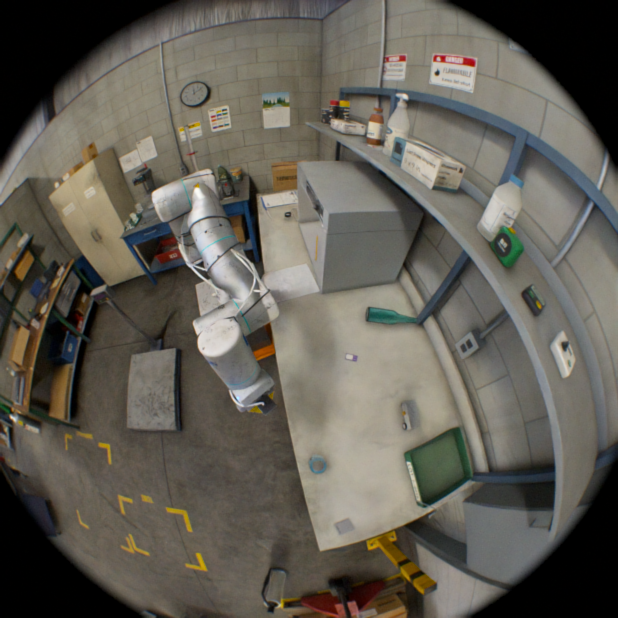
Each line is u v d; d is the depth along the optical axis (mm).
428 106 485
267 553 880
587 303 175
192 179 428
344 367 857
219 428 1469
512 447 412
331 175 875
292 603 501
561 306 255
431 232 811
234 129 1585
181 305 2116
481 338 610
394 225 761
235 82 1111
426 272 919
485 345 609
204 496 1132
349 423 733
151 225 1607
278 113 1537
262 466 1324
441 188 464
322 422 737
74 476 805
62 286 1333
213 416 1520
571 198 148
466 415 671
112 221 1545
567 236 207
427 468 604
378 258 914
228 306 486
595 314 146
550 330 221
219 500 1131
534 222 311
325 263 878
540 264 312
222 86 1111
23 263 737
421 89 451
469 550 279
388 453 660
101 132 873
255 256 2366
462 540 459
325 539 471
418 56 310
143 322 1989
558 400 148
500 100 184
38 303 1111
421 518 951
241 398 444
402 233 805
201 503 1091
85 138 778
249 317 492
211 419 1505
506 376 502
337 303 1031
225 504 1117
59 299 1279
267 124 1626
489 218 316
